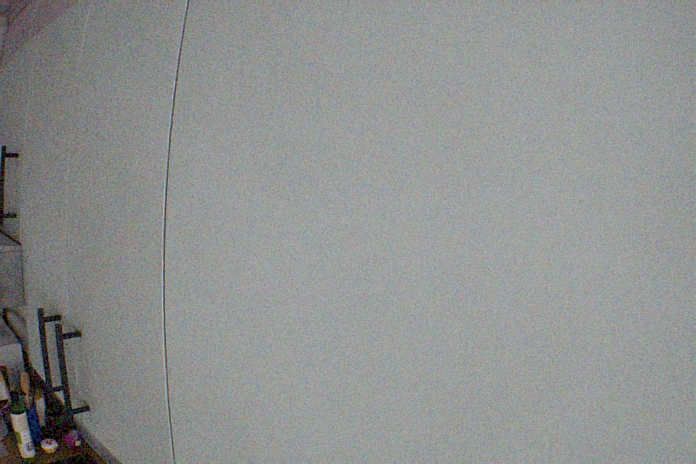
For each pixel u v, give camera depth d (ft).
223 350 1.417
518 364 0.911
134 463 1.904
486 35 0.906
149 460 1.804
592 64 0.790
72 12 2.149
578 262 0.836
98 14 1.917
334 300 1.161
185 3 1.476
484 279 0.947
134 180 1.675
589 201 0.818
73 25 2.121
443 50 0.964
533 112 0.867
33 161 2.478
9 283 2.649
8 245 2.637
